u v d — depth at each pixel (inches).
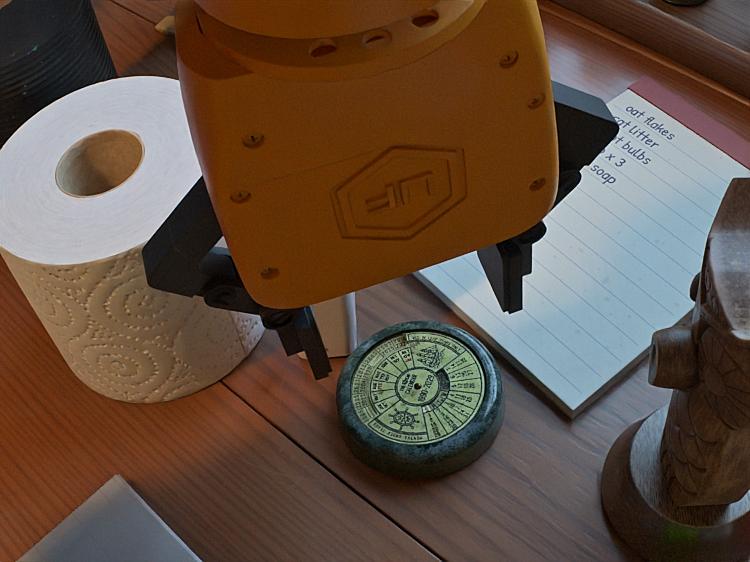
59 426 17.73
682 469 13.60
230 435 17.26
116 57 24.90
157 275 11.71
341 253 11.05
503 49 9.38
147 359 16.76
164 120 16.61
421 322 17.54
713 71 21.52
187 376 17.46
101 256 14.74
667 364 12.25
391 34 8.48
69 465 17.16
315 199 10.17
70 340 16.62
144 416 17.69
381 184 10.35
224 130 9.15
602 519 15.46
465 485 16.16
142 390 17.48
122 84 17.43
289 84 8.87
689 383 12.47
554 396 16.79
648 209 19.13
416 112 9.58
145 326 16.12
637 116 20.85
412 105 9.49
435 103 9.57
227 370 18.01
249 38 8.67
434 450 15.88
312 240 10.71
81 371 17.64
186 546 15.54
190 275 11.91
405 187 10.44
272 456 16.90
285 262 10.91
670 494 14.42
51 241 15.08
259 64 8.54
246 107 8.97
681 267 18.13
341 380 16.95
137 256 14.93
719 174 19.53
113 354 16.60
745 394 11.09
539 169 11.06
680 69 22.22
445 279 18.57
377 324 18.47
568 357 17.16
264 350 18.37
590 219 19.13
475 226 11.45
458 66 9.31
